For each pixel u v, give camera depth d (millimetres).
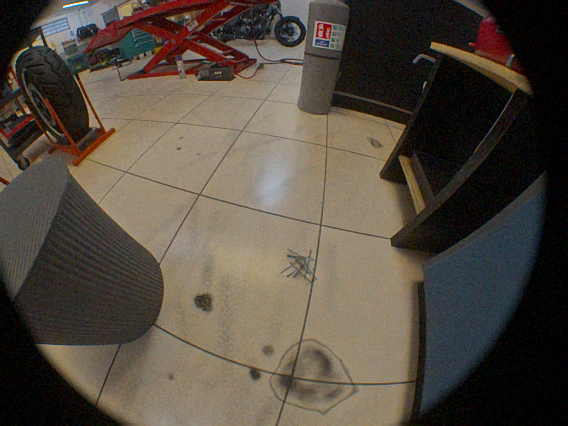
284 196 588
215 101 1100
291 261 445
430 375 148
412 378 208
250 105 1048
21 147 598
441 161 471
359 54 802
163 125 906
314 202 573
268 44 3442
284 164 692
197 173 653
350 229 506
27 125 727
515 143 137
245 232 500
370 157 739
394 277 396
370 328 316
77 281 145
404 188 618
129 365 233
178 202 563
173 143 785
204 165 683
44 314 90
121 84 1726
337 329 324
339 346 296
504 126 140
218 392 228
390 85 860
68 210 157
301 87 938
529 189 107
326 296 380
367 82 902
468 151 420
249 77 1437
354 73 891
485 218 263
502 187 196
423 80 752
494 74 138
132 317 245
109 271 209
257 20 2877
